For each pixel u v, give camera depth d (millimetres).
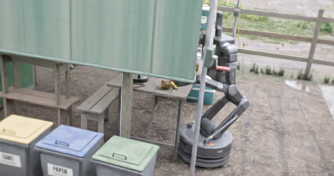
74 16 2758
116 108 4393
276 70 6272
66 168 2469
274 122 4368
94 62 2836
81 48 2828
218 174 3203
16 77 3564
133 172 2287
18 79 3598
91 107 3324
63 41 2853
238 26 10753
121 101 3028
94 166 2662
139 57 2715
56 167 2494
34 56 2959
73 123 3922
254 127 4186
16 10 2883
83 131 2670
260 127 4200
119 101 3289
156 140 3706
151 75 2722
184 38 2570
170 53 2636
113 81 3162
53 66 3292
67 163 2450
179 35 2576
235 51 2857
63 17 2787
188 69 2638
